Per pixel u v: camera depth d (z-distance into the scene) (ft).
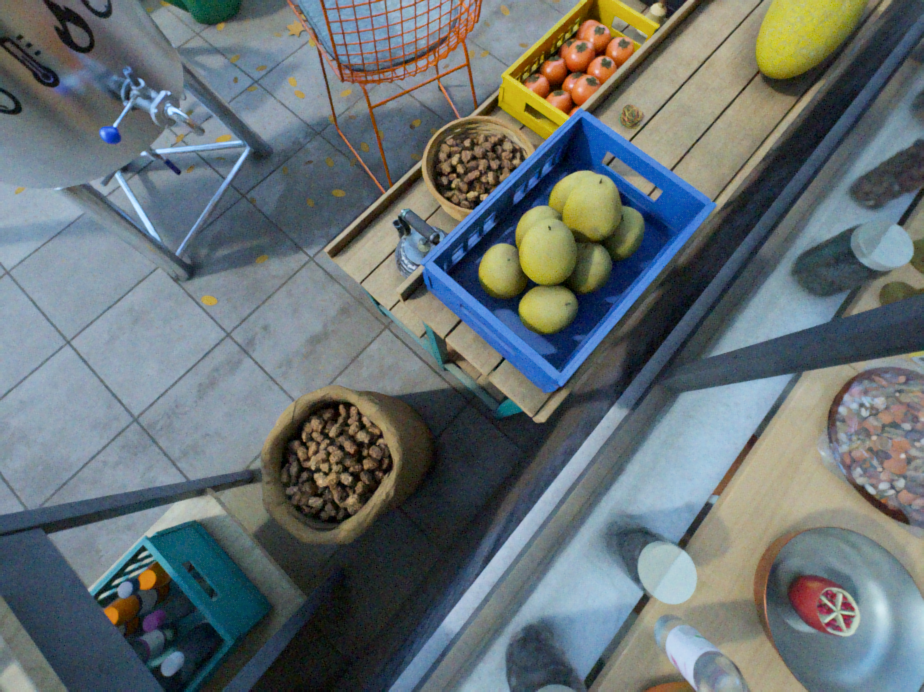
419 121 5.208
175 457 4.098
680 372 2.337
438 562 3.731
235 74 5.405
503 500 3.334
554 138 1.900
